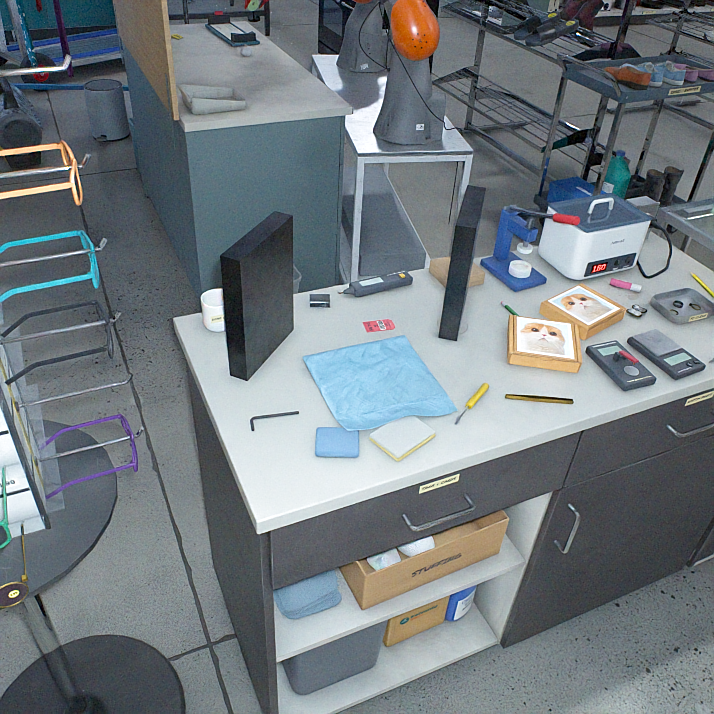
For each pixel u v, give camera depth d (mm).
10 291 848
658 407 1302
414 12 2242
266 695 1421
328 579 1389
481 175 4224
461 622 1742
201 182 2463
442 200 3919
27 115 3798
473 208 1252
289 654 1315
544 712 1690
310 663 1473
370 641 1529
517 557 1510
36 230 3418
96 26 6192
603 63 3323
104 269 3168
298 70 2843
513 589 1582
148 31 2436
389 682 1611
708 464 1559
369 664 1610
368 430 1139
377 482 1051
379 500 1100
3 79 3836
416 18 2246
